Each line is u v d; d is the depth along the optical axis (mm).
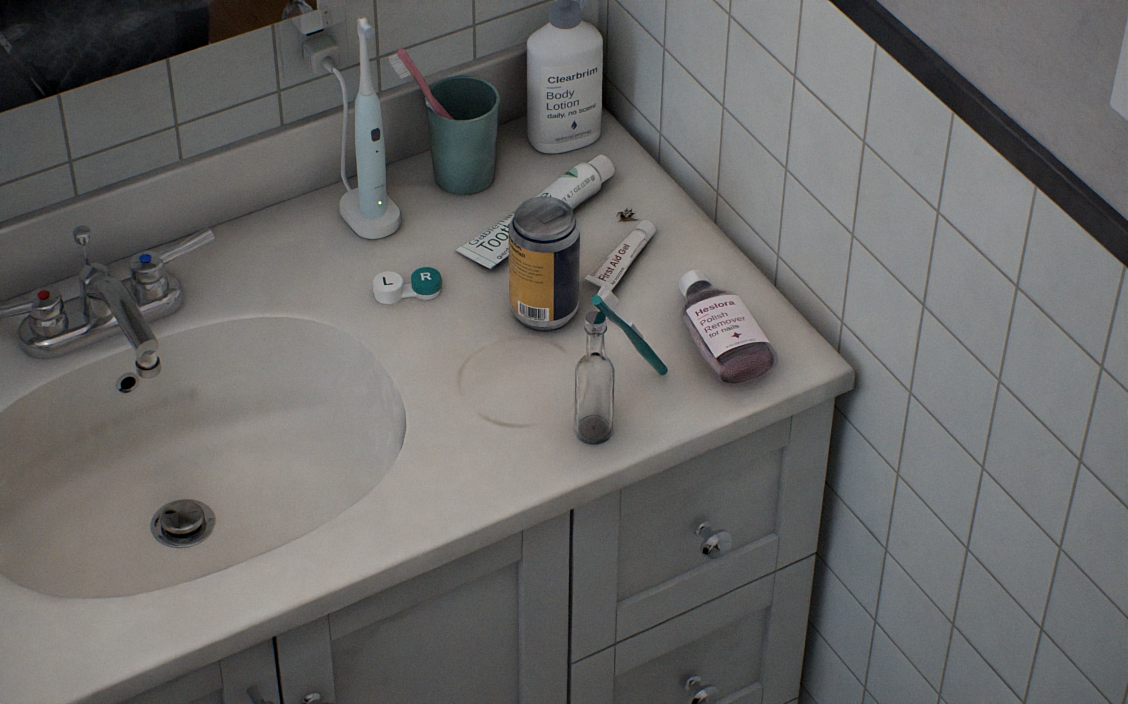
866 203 2119
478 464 2129
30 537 2236
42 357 2223
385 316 2268
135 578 2213
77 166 2242
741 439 2220
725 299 2227
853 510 2351
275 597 2018
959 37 1913
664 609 2333
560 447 2145
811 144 2169
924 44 1955
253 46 2261
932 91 1953
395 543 2062
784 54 2155
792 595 2438
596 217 2372
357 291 2293
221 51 2245
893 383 2190
